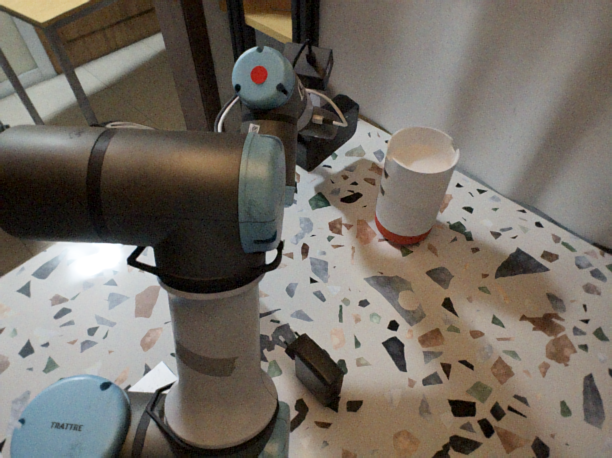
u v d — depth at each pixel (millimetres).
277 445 346
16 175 246
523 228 750
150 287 678
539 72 637
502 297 666
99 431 343
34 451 335
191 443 318
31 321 642
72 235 263
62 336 628
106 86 2422
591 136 640
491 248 724
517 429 549
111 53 2636
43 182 246
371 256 714
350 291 673
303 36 856
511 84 677
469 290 674
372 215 768
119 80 2458
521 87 669
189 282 264
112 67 2541
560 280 685
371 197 795
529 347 616
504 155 755
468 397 574
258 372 335
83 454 333
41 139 254
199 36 1474
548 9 583
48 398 359
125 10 2549
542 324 638
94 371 596
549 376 591
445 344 619
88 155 247
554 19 585
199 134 260
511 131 721
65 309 655
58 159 247
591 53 571
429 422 554
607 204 675
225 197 242
